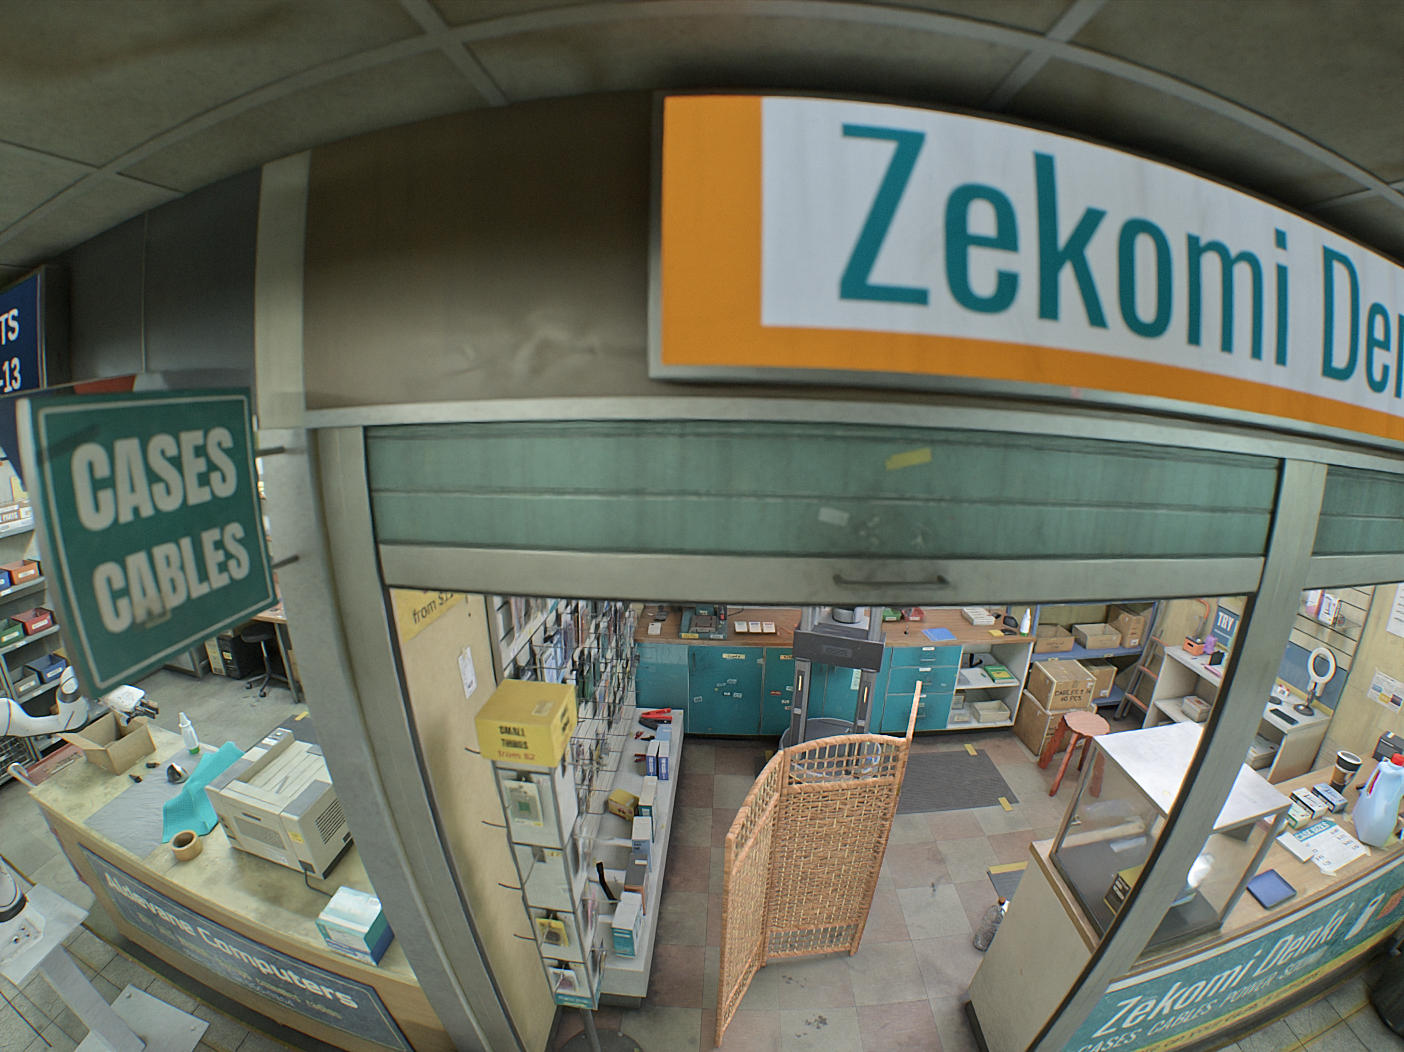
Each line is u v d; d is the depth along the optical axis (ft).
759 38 1.381
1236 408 1.625
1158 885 2.526
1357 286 1.426
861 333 1.676
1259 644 2.118
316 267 1.892
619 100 1.715
